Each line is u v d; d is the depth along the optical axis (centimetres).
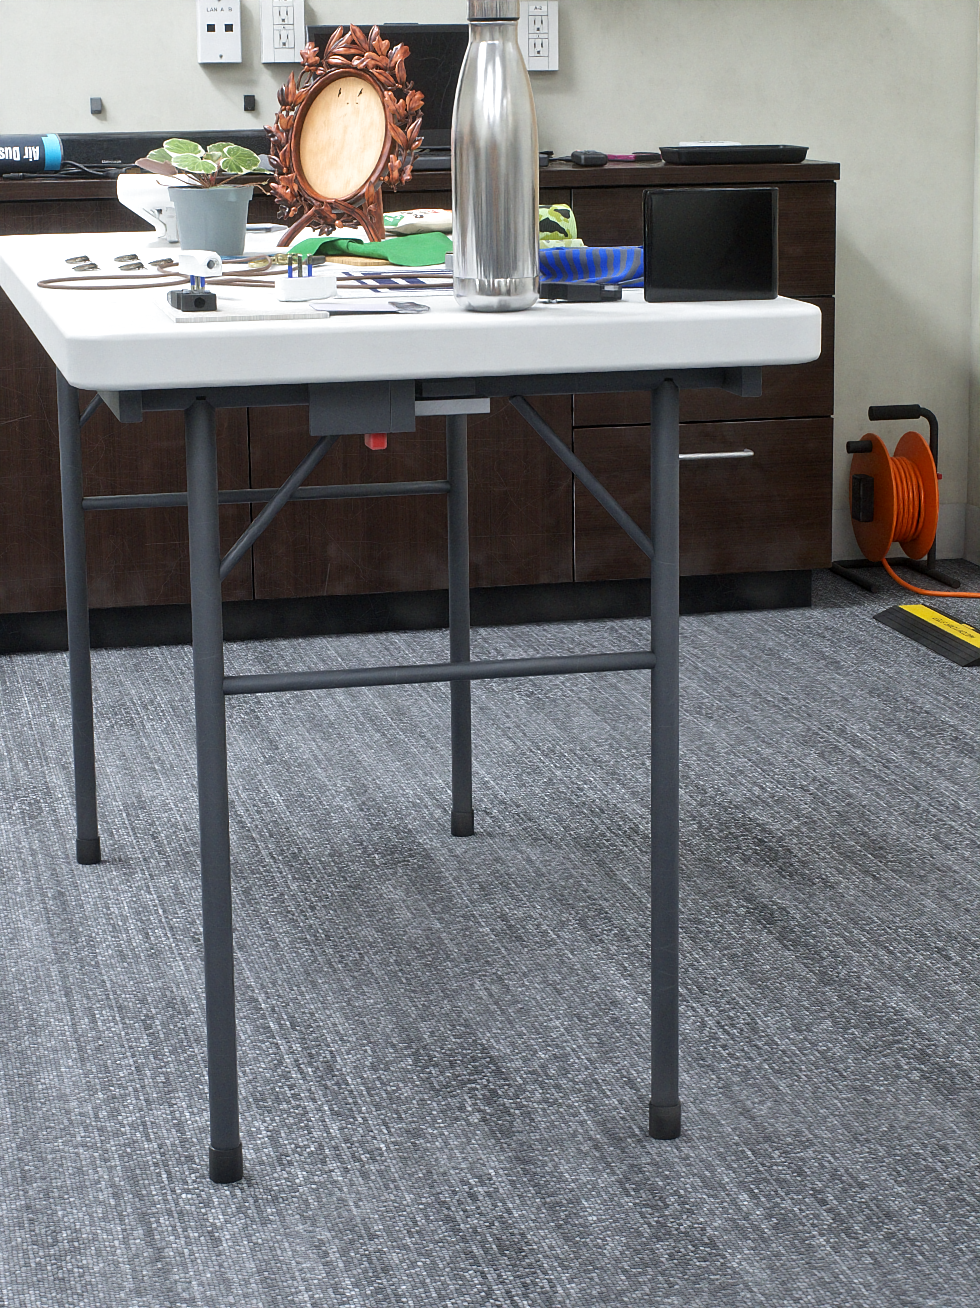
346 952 301.1
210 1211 234.4
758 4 496.7
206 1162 244.8
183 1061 269.3
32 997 288.1
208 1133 251.3
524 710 409.6
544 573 465.4
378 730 398.8
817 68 501.4
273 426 450.5
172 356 215.2
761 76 499.5
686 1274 221.2
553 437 234.0
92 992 289.4
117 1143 249.3
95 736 397.6
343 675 234.0
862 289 511.6
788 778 369.8
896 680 425.6
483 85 221.7
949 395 519.4
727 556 471.8
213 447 227.6
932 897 317.6
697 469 467.5
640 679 428.6
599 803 358.9
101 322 222.0
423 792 365.3
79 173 440.4
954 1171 240.6
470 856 336.2
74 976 294.5
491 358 220.7
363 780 371.7
